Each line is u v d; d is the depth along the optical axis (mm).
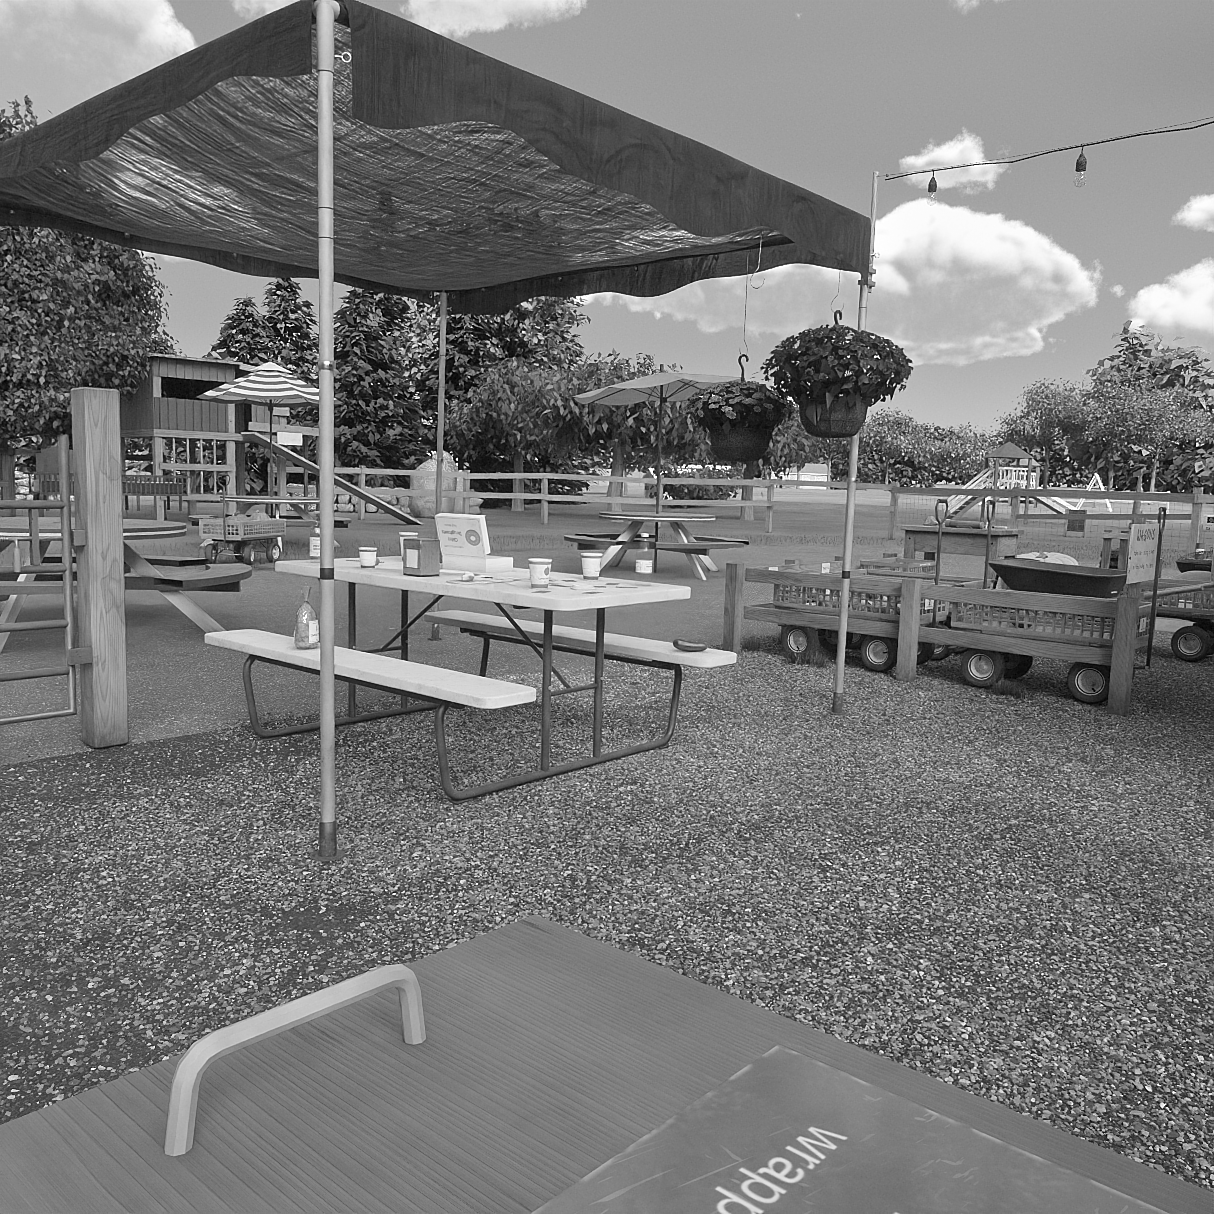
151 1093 430
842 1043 485
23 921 2713
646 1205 372
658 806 3832
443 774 3719
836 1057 473
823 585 6885
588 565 4347
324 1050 466
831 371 4932
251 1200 369
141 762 4205
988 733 5159
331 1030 483
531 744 4663
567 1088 442
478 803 3790
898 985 2497
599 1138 409
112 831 3401
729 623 7289
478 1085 443
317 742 4599
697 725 5141
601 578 4496
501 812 3698
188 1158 390
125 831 3397
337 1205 368
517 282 6840
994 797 4060
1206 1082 2131
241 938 2653
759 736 4948
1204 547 13115
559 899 2954
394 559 5169
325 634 3126
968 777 4353
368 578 4385
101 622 4310
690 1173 390
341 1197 372
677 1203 373
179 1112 391
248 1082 440
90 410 4192
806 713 5453
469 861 3231
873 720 5330
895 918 2899
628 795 3945
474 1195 375
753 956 2632
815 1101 438
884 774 4345
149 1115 415
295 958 2553
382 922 2773
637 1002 517
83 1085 2004
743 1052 475
